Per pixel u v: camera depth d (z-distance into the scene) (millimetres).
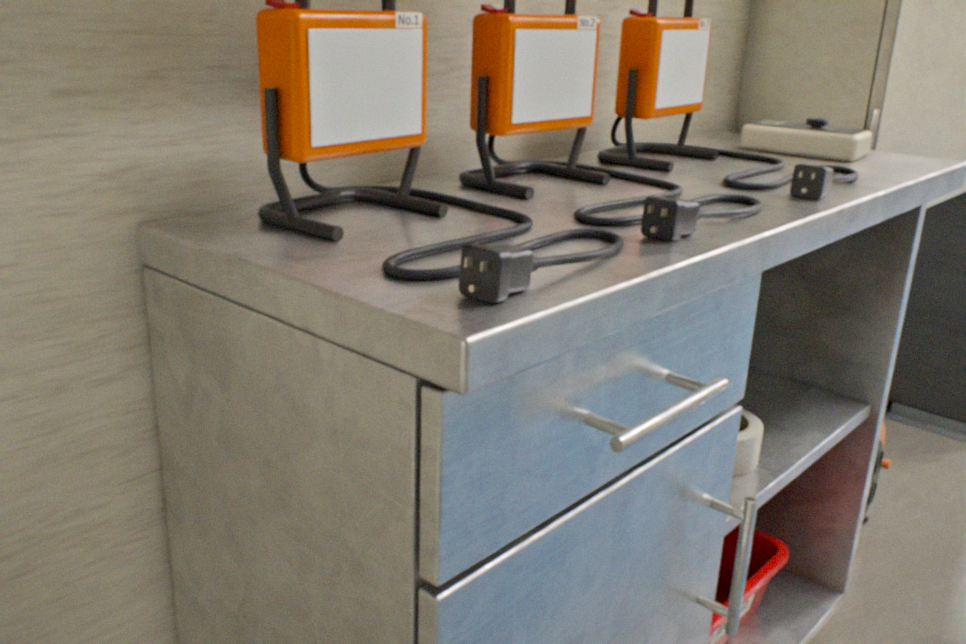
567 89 888
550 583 668
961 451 2151
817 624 1336
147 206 722
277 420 640
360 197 812
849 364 1318
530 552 635
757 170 1014
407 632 592
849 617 1544
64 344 699
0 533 698
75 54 651
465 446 548
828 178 903
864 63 1285
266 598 711
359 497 593
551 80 868
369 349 550
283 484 654
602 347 639
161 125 713
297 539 659
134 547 793
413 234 709
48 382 697
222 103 748
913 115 1390
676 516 807
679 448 777
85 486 742
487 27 823
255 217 745
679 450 777
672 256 672
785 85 1368
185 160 736
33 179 651
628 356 670
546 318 543
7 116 627
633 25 990
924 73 1379
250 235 689
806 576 1446
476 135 848
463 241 671
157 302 720
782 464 1124
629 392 685
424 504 552
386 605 601
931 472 2047
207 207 762
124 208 708
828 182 906
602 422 636
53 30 635
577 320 569
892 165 1119
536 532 642
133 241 720
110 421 745
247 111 768
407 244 679
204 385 700
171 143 723
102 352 724
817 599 1393
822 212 841
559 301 561
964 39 1487
